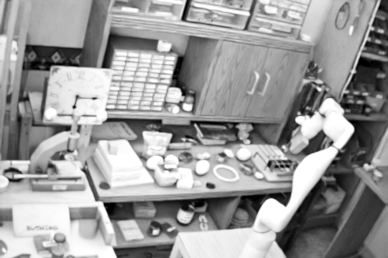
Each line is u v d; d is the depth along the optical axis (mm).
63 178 1313
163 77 2054
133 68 1998
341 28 2415
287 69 2283
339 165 2948
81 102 1716
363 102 2673
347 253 2949
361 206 2671
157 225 2107
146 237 2106
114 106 2048
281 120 2458
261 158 2293
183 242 1840
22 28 1257
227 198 2239
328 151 1707
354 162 2936
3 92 1337
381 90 2803
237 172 2228
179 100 2278
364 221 2798
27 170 1343
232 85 2200
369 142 2944
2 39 1453
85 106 1732
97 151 1965
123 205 2240
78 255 1182
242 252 1763
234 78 2182
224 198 2263
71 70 1629
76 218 1296
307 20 2551
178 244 1877
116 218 2157
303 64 2307
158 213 2283
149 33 2217
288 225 2622
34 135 2259
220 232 1957
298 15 2157
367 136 2961
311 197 2587
